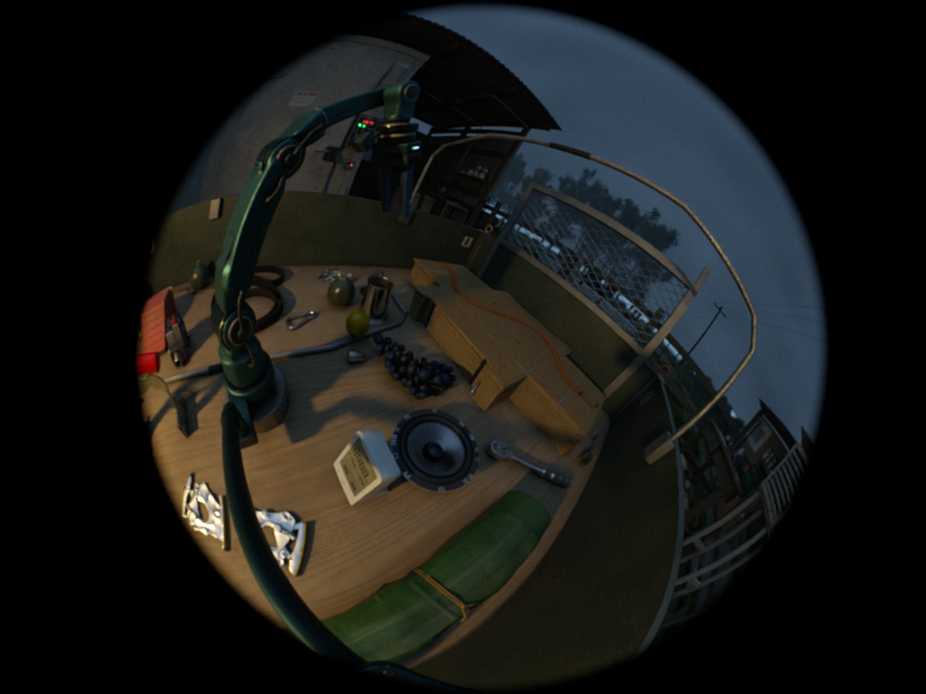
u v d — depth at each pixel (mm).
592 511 355
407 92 131
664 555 101
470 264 1296
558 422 567
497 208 2829
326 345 448
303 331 449
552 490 460
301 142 94
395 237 857
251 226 113
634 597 70
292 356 378
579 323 938
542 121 1570
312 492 227
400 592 129
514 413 623
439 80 1043
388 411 436
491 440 510
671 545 107
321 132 110
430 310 701
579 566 204
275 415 253
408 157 229
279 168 98
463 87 1201
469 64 703
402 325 681
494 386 540
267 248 461
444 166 2698
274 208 131
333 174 1111
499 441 479
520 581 244
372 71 412
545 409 590
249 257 133
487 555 205
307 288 564
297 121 75
